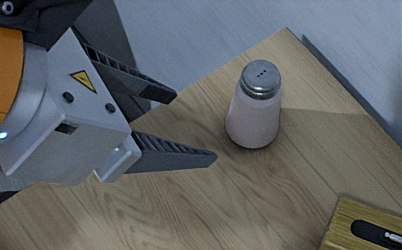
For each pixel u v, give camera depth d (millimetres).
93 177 935
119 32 1620
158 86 596
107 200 923
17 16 392
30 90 428
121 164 484
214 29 1263
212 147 960
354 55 985
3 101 406
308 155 961
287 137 970
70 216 912
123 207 920
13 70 406
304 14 1029
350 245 810
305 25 1041
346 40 982
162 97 605
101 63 545
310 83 1005
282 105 990
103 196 925
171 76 1516
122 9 1539
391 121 995
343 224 819
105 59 558
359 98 1027
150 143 516
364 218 823
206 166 588
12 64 405
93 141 459
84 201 921
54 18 425
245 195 934
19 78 410
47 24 426
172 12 1358
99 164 481
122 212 918
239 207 927
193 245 904
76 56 486
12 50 406
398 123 985
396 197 942
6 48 402
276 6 1074
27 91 427
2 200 1725
